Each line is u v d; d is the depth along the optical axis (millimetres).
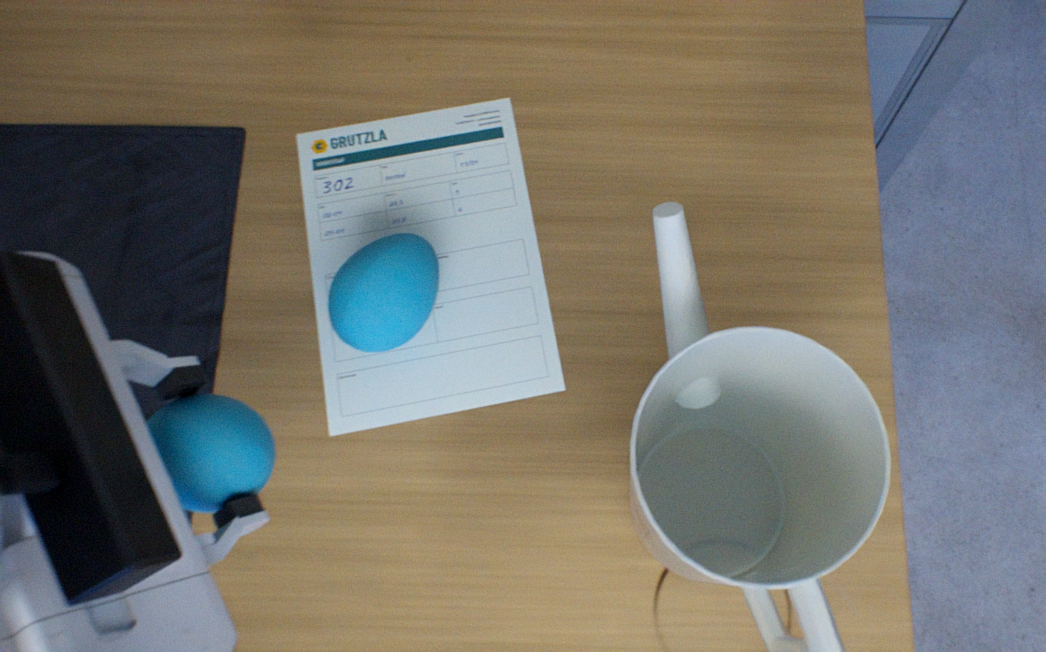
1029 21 1653
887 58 753
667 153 557
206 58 572
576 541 488
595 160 555
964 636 1339
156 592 335
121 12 581
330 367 513
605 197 547
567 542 488
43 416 279
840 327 525
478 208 543
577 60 575
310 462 498
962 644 1336
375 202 544
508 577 482
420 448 501
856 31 584
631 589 481
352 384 511
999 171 1563
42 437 279
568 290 530
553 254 536
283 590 478
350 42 577
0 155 549
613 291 530
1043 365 1463
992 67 1623
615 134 560
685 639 474
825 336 524
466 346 518
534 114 563
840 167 555
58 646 299
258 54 573
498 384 512
